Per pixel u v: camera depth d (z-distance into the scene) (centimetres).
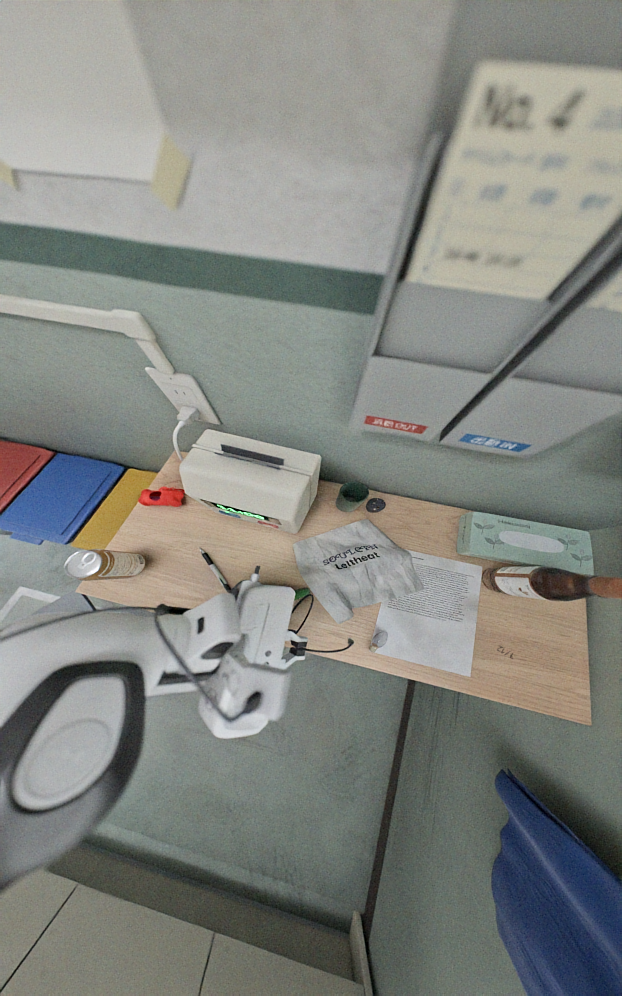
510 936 38.7
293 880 82.0
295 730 96.9
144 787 90.3
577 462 34.3
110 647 21.7
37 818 13.3
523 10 9.5
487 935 46.8
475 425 27.1
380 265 18.2
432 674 45.2
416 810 74.4
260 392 35.2
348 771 92.5
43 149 16.2
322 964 70.7
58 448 92.8
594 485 38.7
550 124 10.3
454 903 54.5
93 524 77.1
